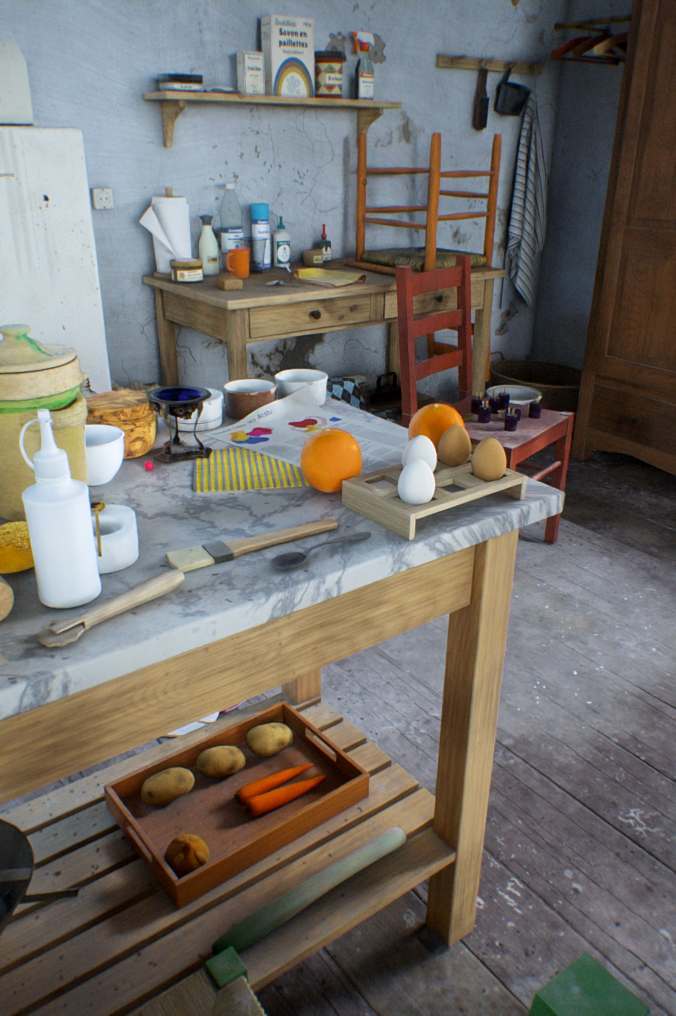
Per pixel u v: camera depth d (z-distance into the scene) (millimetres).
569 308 3895
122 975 1065
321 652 938
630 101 2833
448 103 3311
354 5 2914
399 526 905
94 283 2089
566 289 3881
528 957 1334
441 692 1974
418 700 1945
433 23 3136
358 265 2951
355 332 3427
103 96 2516
